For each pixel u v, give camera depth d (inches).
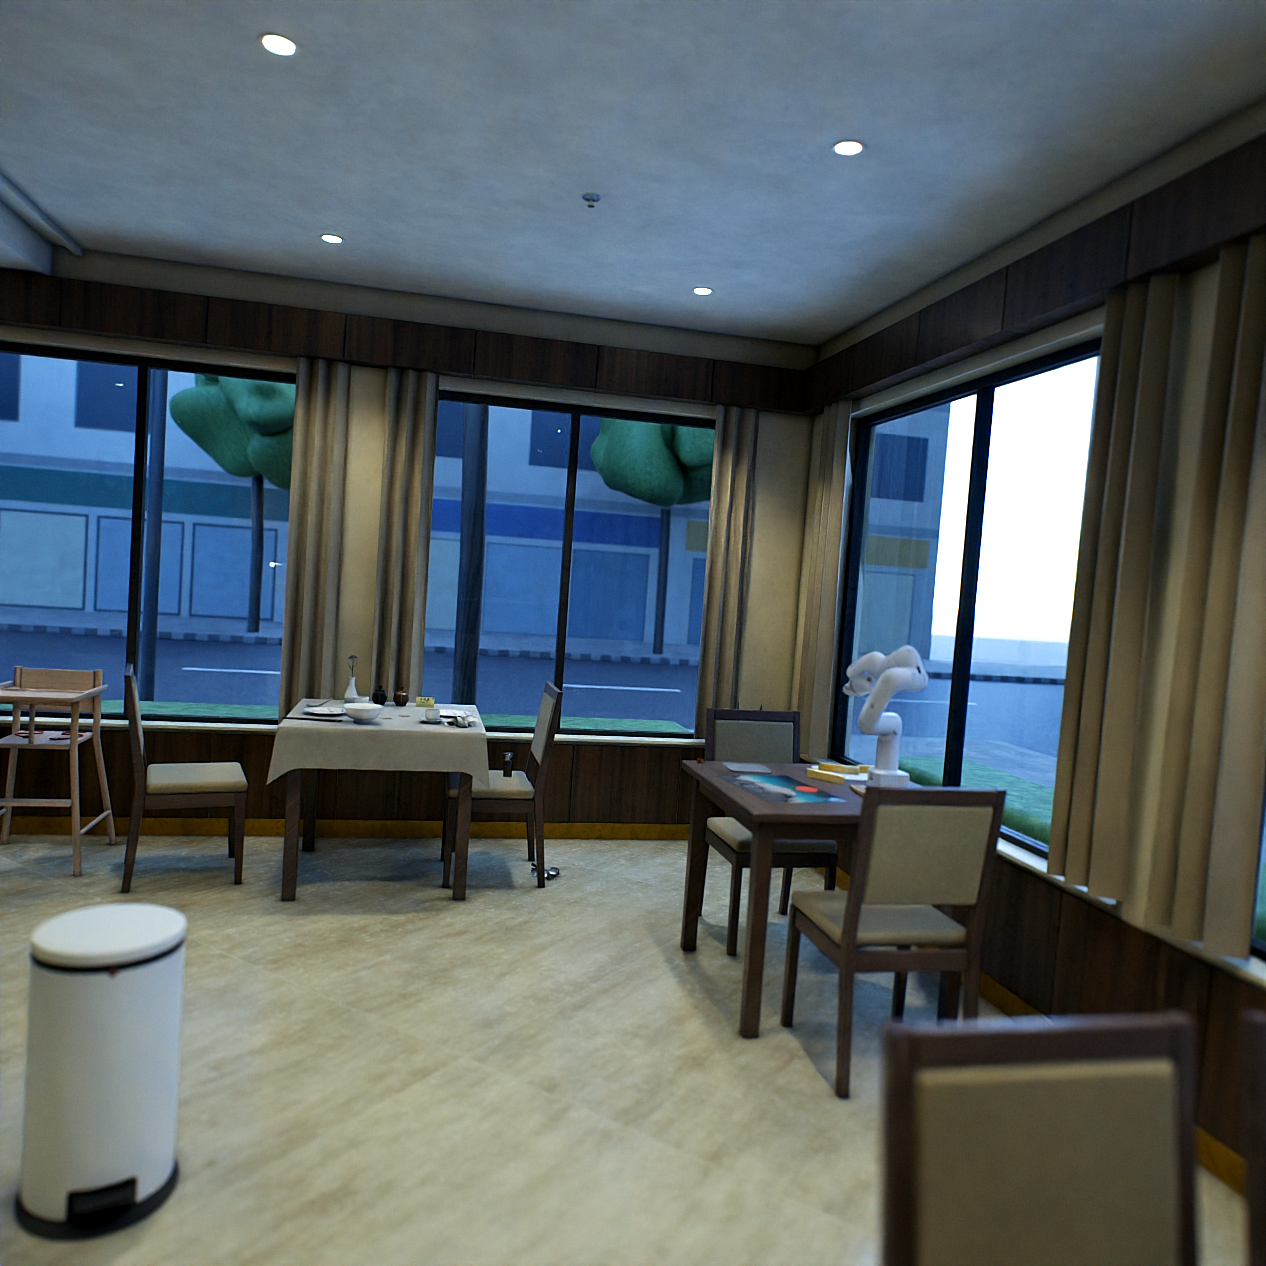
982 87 103.08
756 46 98.24
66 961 79.12
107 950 79.95
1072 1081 48.12
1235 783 96.73
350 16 98.03
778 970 144.88
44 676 175.86
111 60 110.44
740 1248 83.38
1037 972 128.68
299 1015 120.14
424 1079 107.17
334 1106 100.69
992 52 96.48
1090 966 118.94
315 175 139.06
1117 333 117.95
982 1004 137.82
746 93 107.64
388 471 194.14
